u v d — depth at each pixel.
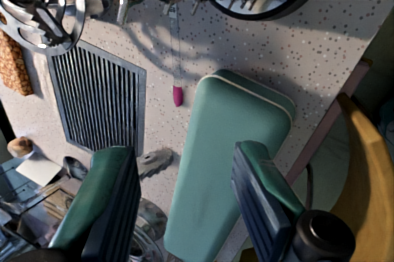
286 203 0.064
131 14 0.220
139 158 0.296
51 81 0.318
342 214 0.305
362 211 0.240
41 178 0.428
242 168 0.083
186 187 0.240
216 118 0.179
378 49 0.767
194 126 0.193
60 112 0.350
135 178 0.081
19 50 0.302
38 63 0.308
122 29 0.233
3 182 2.774
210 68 0.220
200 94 0.176
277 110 0.168
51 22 0.182
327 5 0.162
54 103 0.342
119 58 0.254
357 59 0.172
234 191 0.096
